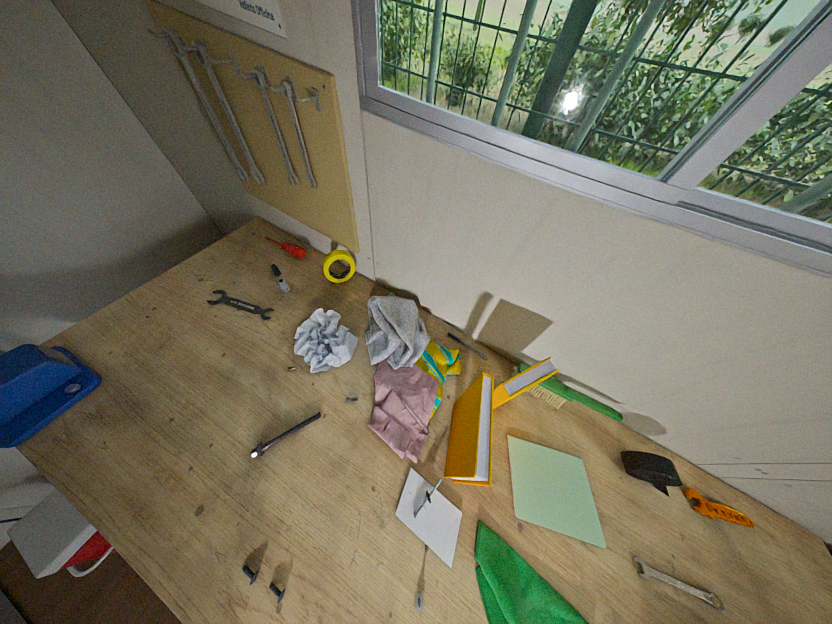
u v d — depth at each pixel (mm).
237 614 343
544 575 410
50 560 724
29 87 660
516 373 629
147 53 593
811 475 440
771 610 436
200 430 460
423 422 510
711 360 389
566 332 495
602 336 458
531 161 325
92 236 833
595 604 401
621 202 307
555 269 414
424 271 597
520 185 354
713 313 344
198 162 828
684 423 501
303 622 346
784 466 454
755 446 455
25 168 690
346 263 772
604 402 580
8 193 681
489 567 393
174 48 493
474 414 366
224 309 617
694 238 300
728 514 507
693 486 533
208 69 483
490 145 337
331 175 521
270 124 516
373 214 555
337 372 560
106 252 874
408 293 702
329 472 446
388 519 419
